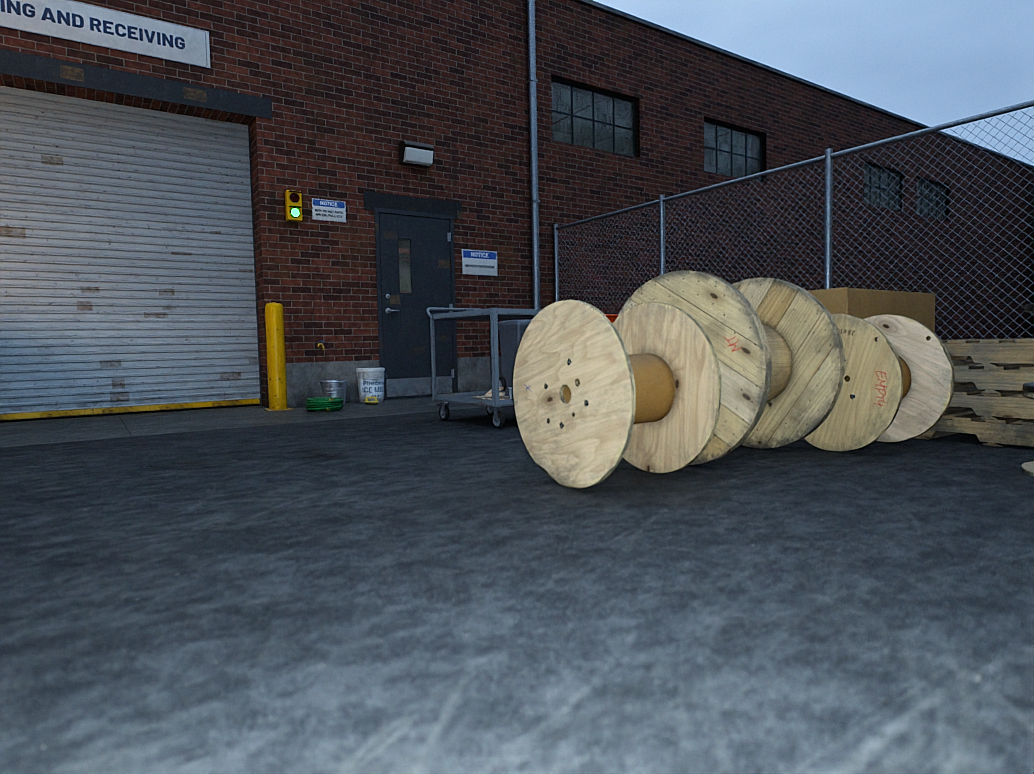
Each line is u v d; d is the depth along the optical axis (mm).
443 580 1599
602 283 8981
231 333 6661
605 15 8817
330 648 1247
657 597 1463
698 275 2900
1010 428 3297
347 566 1716
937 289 14674
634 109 9293
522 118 8121
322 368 6826
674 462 2752
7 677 1157
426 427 4657
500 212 7994
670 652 1202
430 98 7399
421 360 7472
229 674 1154
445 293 7611
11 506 2475
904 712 992
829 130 11971
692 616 1358
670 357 2740
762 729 957
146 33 5794
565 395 2768
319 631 1323
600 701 1042
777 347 3204
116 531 2098
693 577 1583
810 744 919
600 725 977
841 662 1150
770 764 877
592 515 2175
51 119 5731
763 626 1303
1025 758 876
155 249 6241
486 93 7813
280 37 6450
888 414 3055
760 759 889
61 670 1179
